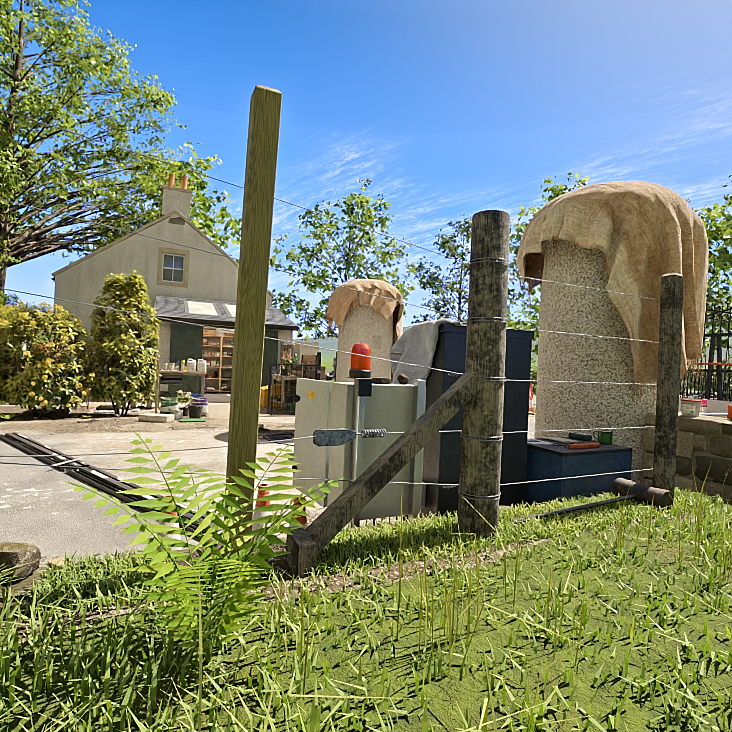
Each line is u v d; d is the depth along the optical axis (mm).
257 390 1281
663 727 747
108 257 13521
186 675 855
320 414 2172
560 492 2380
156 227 14066
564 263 3263
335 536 1578
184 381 11539
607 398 3029
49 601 1090
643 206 2884
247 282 1228
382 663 920
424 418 1589
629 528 1823
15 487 3715
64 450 5220
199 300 14405
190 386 11607
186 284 14460
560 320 3273
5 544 1224
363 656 942
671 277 2226
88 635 966
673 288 2215
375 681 861
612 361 3022
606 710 790
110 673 849
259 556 862
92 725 716
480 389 1642
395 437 2024
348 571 1358
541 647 986
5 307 10866
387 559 1464
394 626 1060
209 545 969
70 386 7693
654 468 2266
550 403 3324
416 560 1456
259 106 1176
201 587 924
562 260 3279
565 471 2385
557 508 2019
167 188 14138
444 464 2299
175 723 729
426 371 2384
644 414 2996
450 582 1301
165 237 14183
